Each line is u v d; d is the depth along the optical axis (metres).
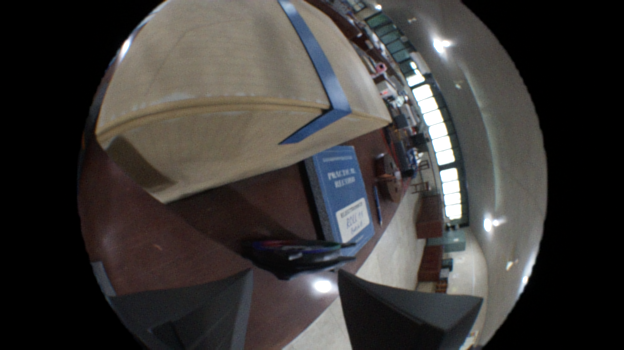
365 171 0.507
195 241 0.167
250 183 0.242
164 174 0.064
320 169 0.339
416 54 4.522
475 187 4.072
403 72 5.598
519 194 0.968
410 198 4.274
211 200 0.195
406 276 3.311
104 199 0.068
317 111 0.074
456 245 4.394
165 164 0.055
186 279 0.142
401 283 3.004
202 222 0.180
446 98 4.406
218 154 0.079
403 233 3.335
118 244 0.076
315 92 0.066
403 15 2.890
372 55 2.737
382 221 0.537
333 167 0.371
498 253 1.808
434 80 4.574
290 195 0.291
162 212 0.142
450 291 2.980
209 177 0.122
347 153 0.427
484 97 1.646
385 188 0.542
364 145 0.544
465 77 2.181
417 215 4.772
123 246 0.083
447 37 1.605
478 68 1.206
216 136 0.057
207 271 0.166
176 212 0.156
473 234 4.459
